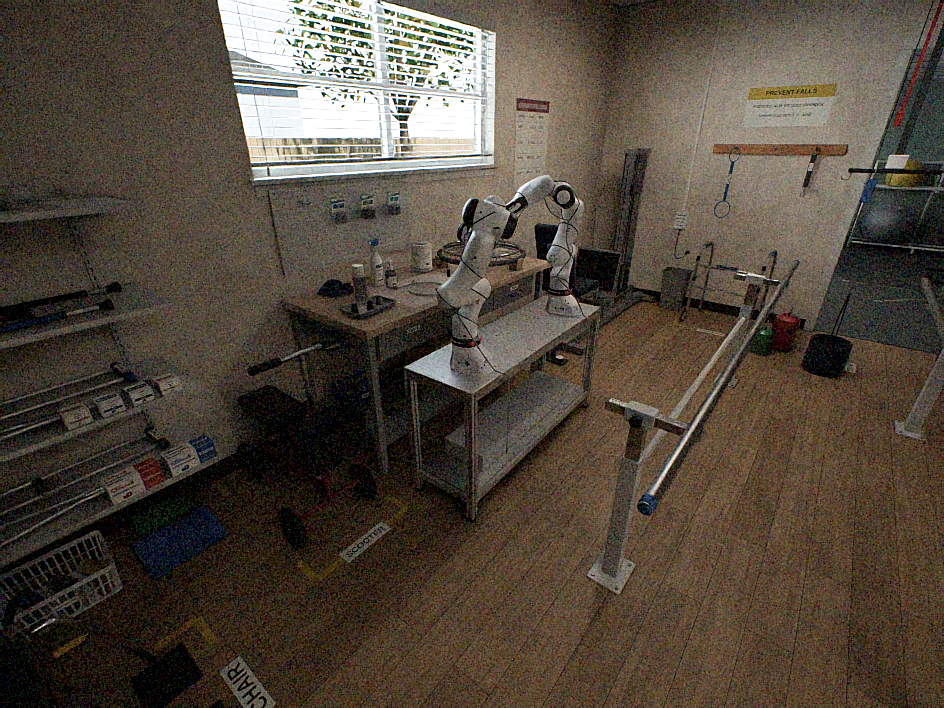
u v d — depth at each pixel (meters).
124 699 1.442
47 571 1.785
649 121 4.438
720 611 1.710
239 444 2.426
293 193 2.257
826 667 1.529
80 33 1.538
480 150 3.304
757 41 3.734
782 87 3.733
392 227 2.819
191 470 1.825
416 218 2.979
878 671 1.517
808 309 4.161
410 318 2.169
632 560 1.917
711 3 3.832
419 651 1.577
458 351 1.945
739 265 4.387
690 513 2.158
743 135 4.011
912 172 2.916
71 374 1.775
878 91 3.404
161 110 1.769
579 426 2.812
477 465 1.986
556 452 2.579
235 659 1.552
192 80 1.820
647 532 2.054
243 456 2.394
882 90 3.390
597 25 4.052
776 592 1.782
